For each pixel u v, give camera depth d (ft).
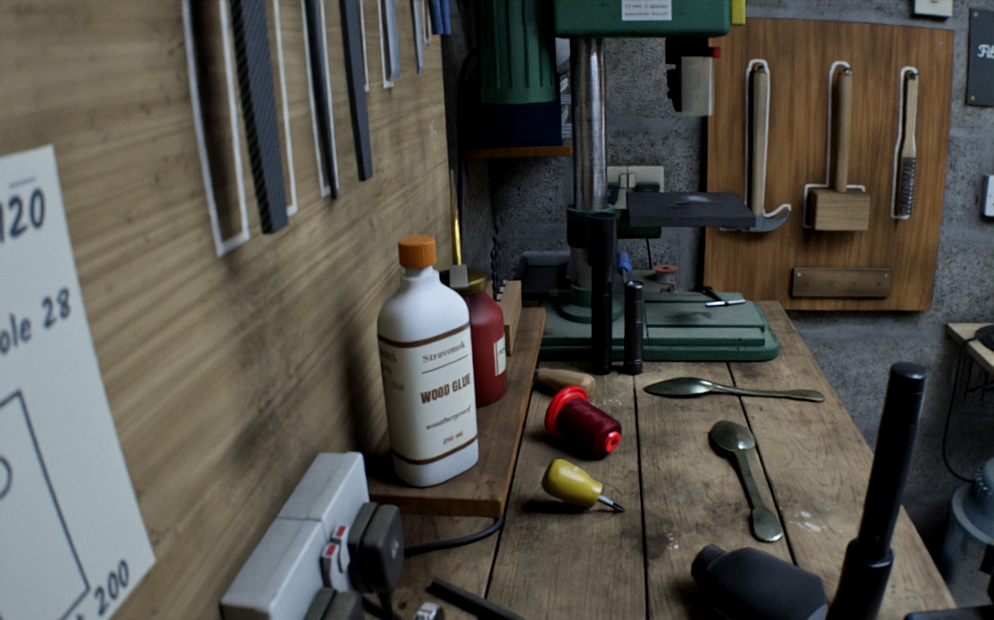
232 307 1.125
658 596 1.754
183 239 0.979
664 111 4.661
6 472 0.629
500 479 1.692
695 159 4.742
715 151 4.609
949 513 5.426
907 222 4.579
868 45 4.220
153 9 0.868
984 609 1.206
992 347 4.376
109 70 0.790
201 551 1.009
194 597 0.980
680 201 3.208
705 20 2.733
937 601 1.601
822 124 4.445
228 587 1.082
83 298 0.766
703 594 1.746
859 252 4.701
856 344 5.035
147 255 0.893
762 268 4.836
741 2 2.736
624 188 4.778
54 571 0.687
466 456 1.716
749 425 2.558
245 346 1.169
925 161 4.418
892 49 4.202
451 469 1.690
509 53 2.891
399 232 2.078
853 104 4.368
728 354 3.047
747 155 4.587
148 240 0.895
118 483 0.816
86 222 0.768
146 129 0.878
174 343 0.959
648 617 1.693
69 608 0.704
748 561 1.621
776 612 1.468
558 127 3.862
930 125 4.330
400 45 2.049
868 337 5.001
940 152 4.380
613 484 2.251
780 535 1.918
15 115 0.641
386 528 1.384
